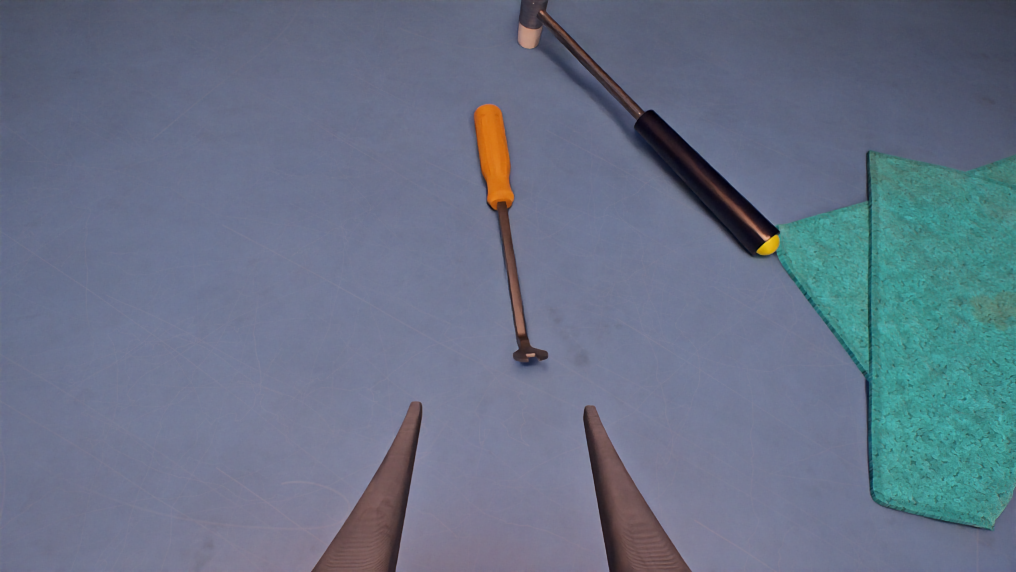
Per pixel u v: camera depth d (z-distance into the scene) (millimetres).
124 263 361
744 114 491
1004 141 503
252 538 288
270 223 387
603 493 171
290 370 335
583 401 342
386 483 168
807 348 376
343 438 318
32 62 442
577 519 308
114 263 360
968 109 522
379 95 460
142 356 331
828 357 374
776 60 534
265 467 306
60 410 312
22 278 349
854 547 314
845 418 353
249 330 346
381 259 381
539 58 504
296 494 301
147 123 422
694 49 531
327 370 337
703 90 502
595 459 185
